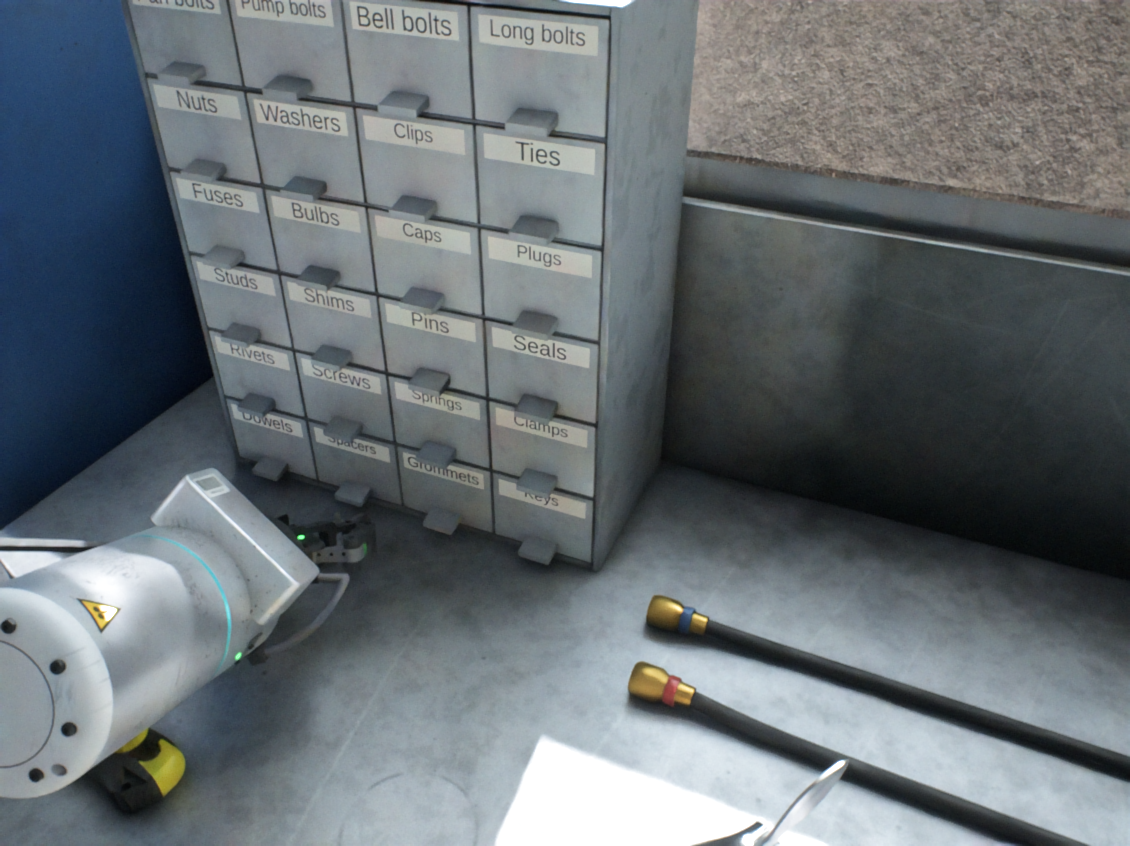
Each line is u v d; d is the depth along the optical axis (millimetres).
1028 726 628
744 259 739
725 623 718
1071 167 645
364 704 655
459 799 595
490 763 617
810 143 701
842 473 810
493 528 788
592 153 565
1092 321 658
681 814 587
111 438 957
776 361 777
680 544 791
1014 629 714
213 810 588
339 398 777
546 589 747
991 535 783
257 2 603
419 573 762
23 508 877
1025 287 664
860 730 639
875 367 744
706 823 582
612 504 752
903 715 649
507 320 663
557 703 656
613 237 594
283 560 554
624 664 685
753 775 610
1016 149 658
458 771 612
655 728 640
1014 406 714
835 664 671
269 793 598
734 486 855
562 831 578
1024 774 611
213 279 760
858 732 637
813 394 779
